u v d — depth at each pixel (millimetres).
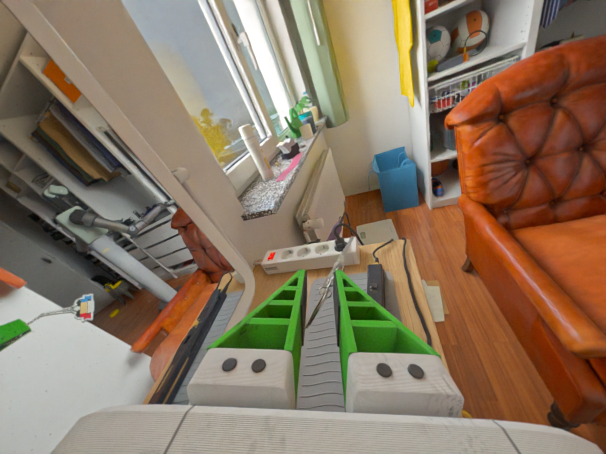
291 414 51
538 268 606
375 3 1504
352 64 1731
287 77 1681
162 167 320
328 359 372
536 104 740
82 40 362
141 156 296
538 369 665
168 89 506
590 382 514
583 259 642
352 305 95
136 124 421
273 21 1524
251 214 658
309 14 1414
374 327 82
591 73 672
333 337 400
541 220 845
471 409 787
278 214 916
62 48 243
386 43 1619
